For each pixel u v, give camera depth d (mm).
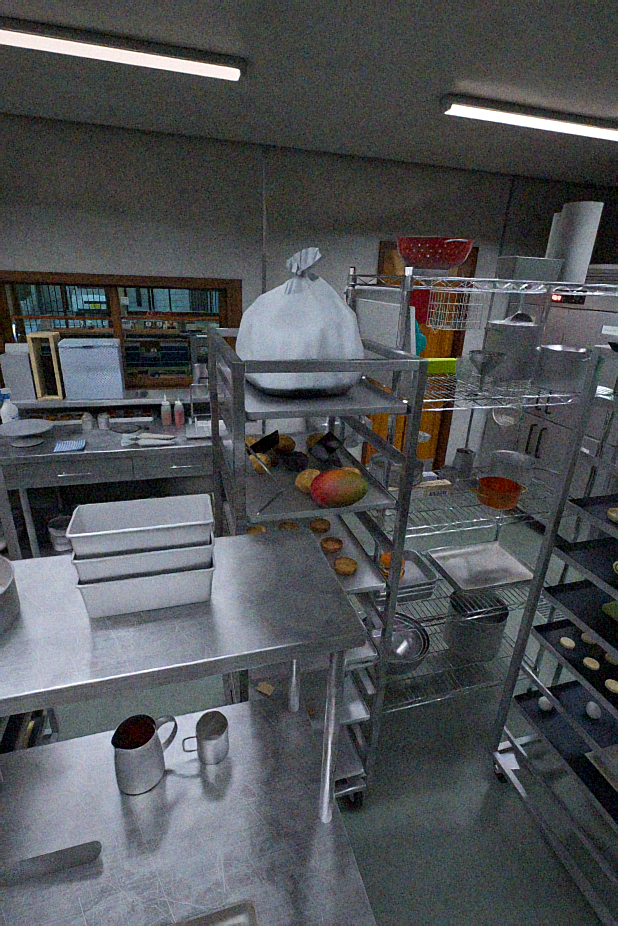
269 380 1148
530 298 3384
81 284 2848
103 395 2861
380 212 3141
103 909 707
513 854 1536
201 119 2387
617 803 1320
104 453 2476
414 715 2013
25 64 1819
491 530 3550
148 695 2054
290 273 3121
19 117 2444
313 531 1562
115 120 2463
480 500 1759
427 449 4043
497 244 3464
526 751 1878
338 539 1489
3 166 2499
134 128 2589
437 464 4095
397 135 2514
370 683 1459
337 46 1573
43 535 2786
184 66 1654
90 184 2635
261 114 2275
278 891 736
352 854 788
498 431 3821
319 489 1124
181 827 816
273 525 1588
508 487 1814
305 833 814
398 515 1203
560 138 2448
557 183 3421
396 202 3146
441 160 2994
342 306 1186
